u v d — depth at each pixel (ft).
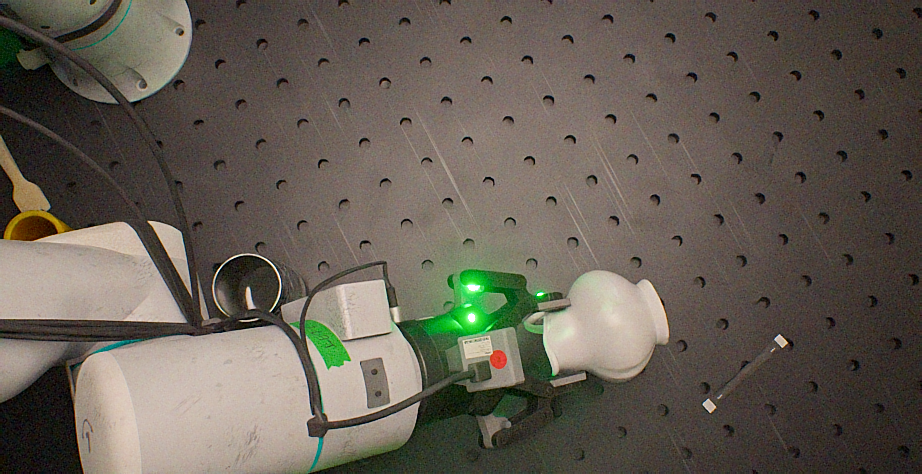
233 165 3.073
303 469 1.760
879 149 3.080
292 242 3.047
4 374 1.684
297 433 1.689
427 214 3.057
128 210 3.058
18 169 3.062
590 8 3.129
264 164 3.074
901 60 3.110
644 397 2.996
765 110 3.093
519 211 3.058
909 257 3.043
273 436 1.658
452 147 3.080
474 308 2.130
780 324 3.021
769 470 2.973
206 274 3.036
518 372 1.797
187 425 1.561
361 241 3.048
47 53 2.985
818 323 3.021
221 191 3.064
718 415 2.991
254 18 3.124
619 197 3.063
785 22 3.124
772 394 2.998
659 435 2.984
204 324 1.984
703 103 3.096
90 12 2.551
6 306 1.660
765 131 3.086
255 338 1.738
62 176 3.069
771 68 3.108
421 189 3.065
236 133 3.084
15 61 3.108
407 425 1.860
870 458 2.978
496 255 3.043
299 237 3.049
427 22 3.124
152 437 1.524
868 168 3.073
